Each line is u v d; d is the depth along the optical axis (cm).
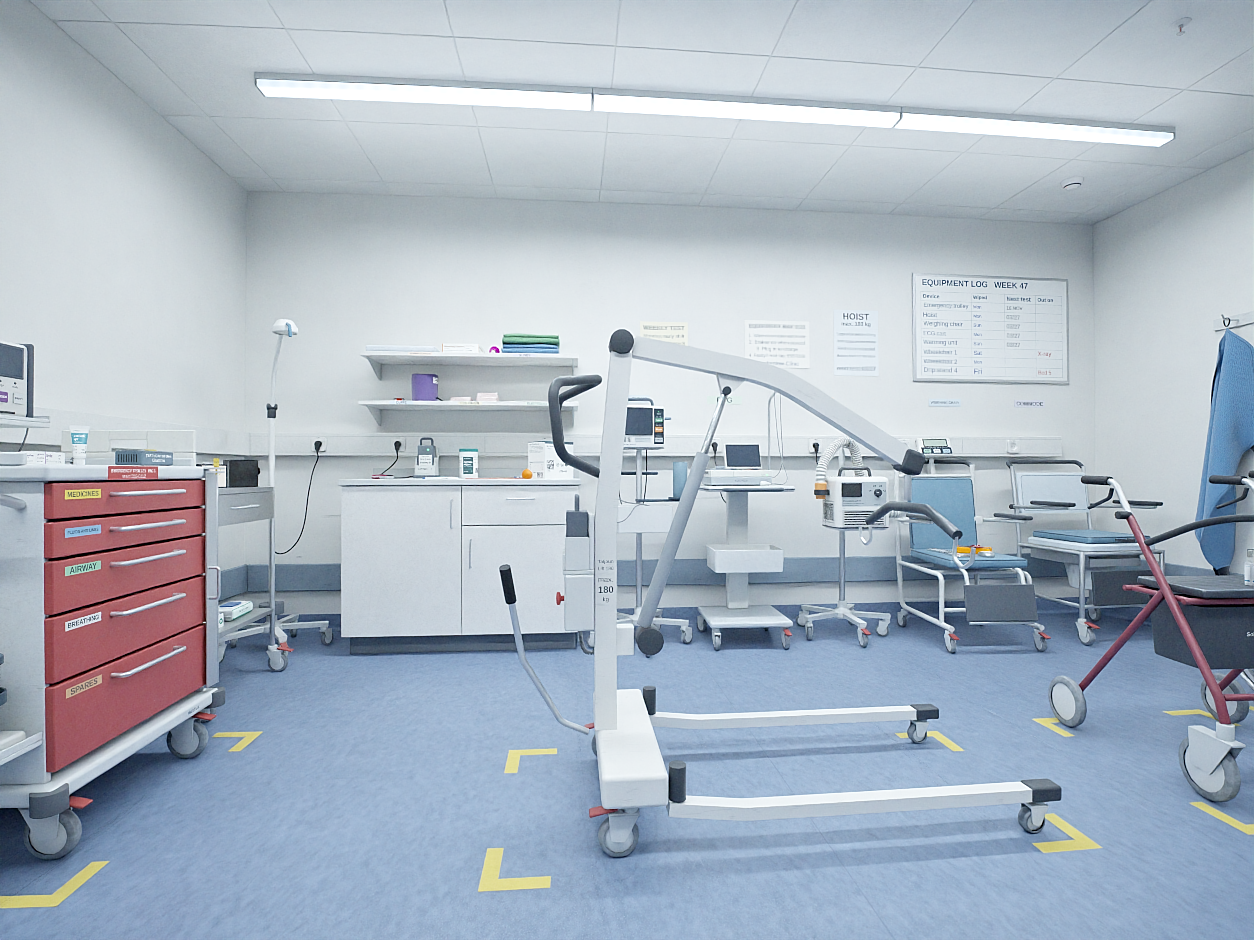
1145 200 370.2
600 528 172.0
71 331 231.9
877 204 380.7
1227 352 312.9
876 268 395.1
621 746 161.6
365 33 230.3
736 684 271.4
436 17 222.5
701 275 384.6
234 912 128.5
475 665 298.4
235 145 309.0
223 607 265.3
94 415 235.8
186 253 303.0
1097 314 406.3
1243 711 216.4
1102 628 363.4
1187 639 178.6
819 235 391.7
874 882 138.8
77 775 146.3
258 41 233.6
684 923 126.4
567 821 164.3
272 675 282.0
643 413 331.7
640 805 145.6
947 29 227.9
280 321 294.6
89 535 152.7
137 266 268.0
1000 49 238.4
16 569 140.5
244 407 359.0
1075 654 312.0
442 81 258.6
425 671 289.1
